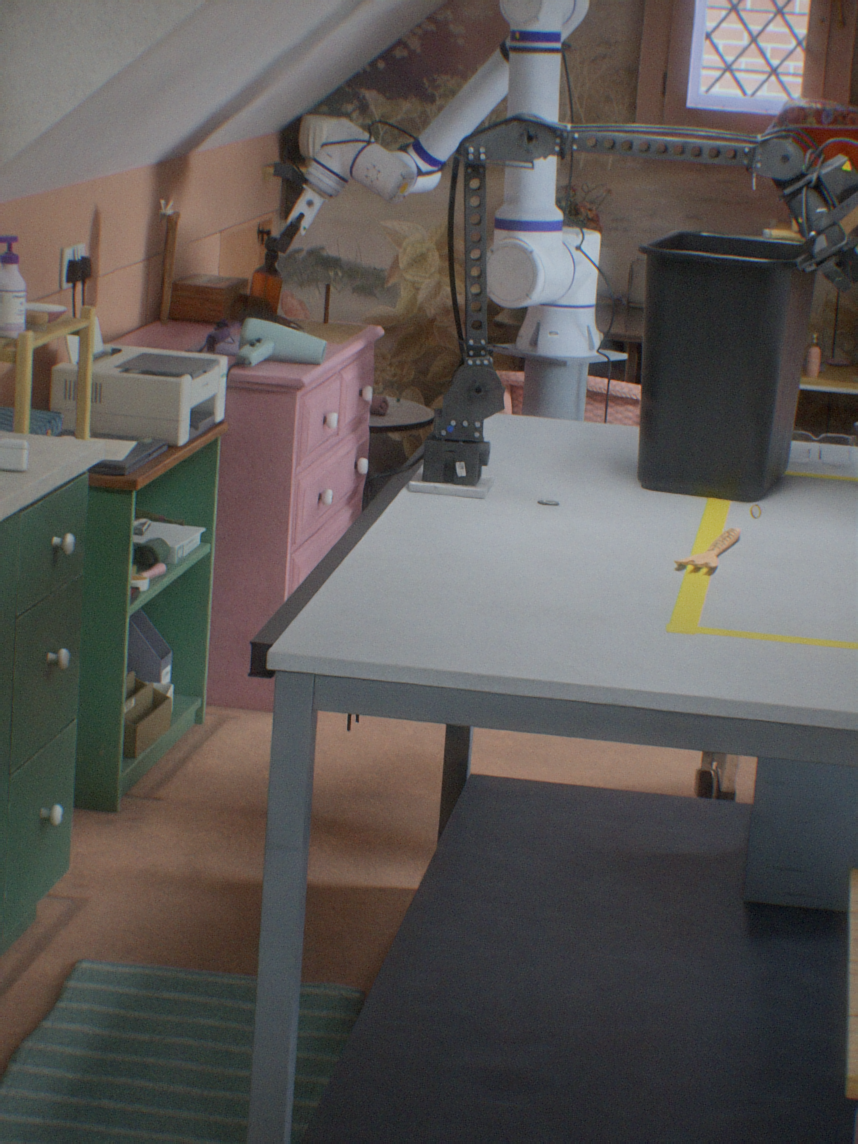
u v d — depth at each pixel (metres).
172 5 5.390
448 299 8.520
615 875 4.930
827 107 7.851
